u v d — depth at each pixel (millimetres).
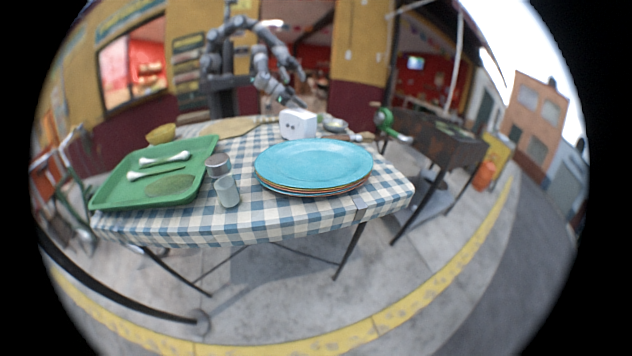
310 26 3312
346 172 310
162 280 569
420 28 1920
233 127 539
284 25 3072
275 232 241
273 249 941
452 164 554
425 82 4005
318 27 3116
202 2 725
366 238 1040
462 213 1196
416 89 4495
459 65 2499
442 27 1195
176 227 192
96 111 704
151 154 337
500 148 1205
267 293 696
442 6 1008
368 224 1146
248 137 482
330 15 2348
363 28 1377
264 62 573
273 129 546
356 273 823
